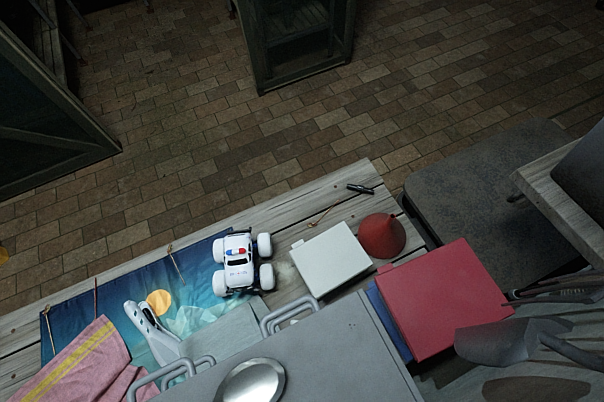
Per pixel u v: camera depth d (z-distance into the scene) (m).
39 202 1.758
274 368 0.243
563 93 2.013
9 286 1.535
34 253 1.614
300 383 0.241
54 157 1.783
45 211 1.730
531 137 0.950
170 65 2.273
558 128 0.975
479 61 2.181
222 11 2.569
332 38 2.100
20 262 1.593
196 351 0.638
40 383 0.637
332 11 1.925
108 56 2.345
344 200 0.820
